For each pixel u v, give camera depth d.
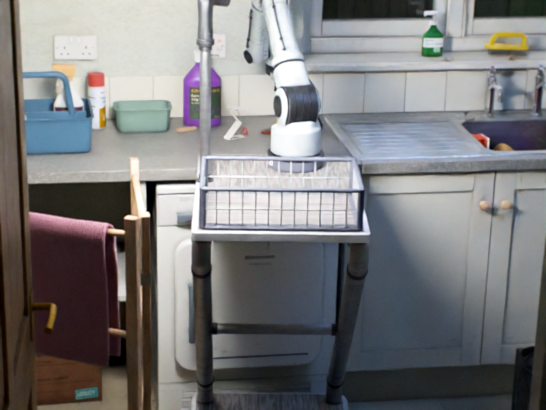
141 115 4.480
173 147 4.355
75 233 3.357
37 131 4.212
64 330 3.457
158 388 4.406
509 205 4.355
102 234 3.328
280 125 3.930
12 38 2.650
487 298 4.496
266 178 3.695
